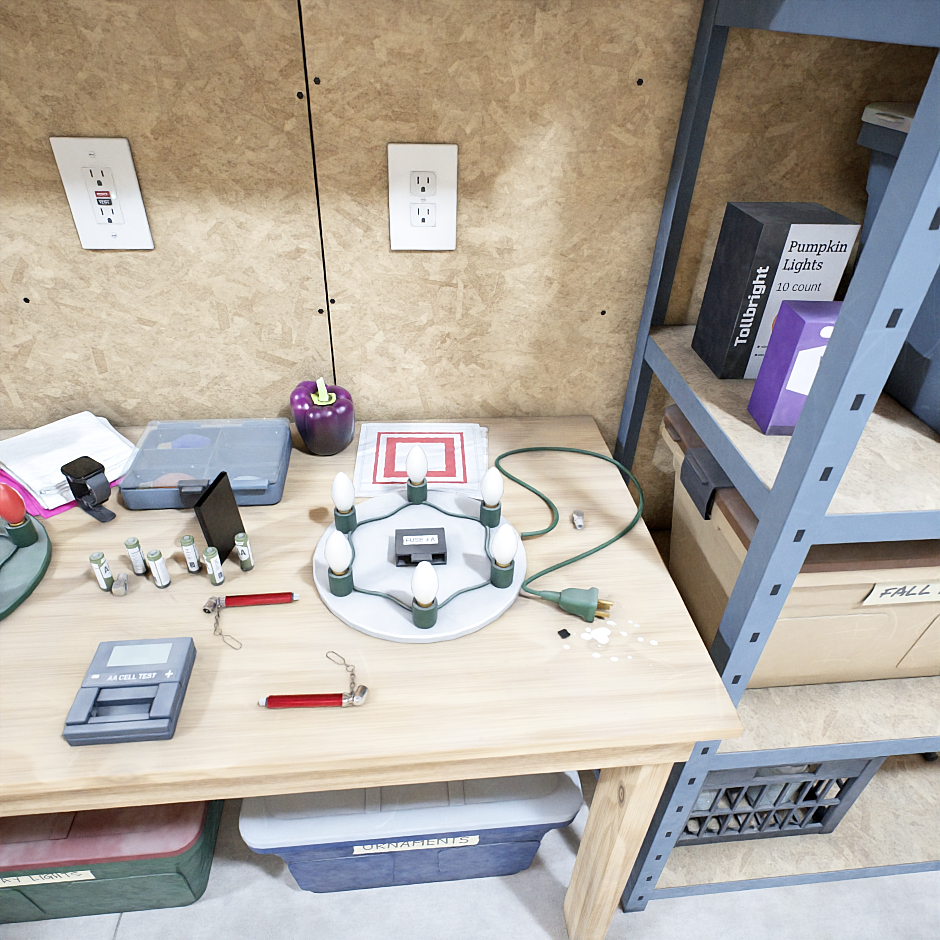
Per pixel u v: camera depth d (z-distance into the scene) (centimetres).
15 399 97.7
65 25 72.5
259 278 90.9
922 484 69.0
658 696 65.5
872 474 70.2
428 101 80.4
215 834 122.7
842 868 117.3
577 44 78.5
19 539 76.9
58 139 78.3
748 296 80.1
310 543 81.8
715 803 111.0
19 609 71.7
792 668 93.5
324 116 80.2
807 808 125.5
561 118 83.0
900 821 124.4
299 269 90.7
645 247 93.9
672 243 93.6
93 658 63.8
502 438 102.8
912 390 80.0
